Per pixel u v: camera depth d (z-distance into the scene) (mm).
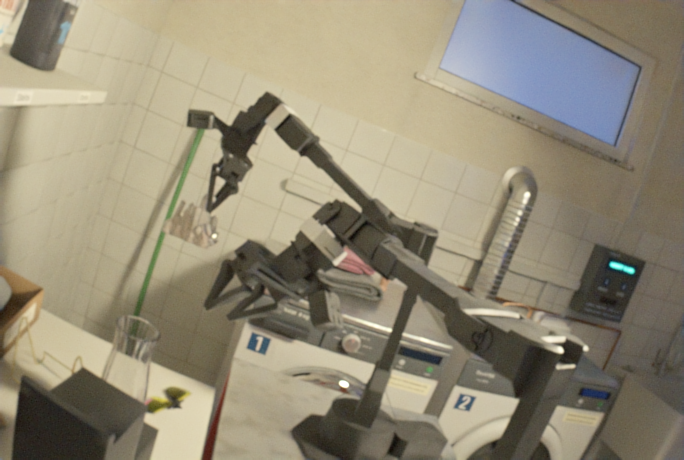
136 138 2000
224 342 2057
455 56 2336
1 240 1088
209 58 2063
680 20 2502
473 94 2324
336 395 1113
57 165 1376
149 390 833
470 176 2271
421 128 2238
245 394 954
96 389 474
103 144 1778
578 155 2379
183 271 2030
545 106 2418
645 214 2454
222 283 677
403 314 909
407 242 895
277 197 2113
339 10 2174
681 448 1837
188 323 2028
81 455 385
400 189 2212
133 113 1998
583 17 2389
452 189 2255
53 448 383
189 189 2042
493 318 504
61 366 749
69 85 783
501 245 2151
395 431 939
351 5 2184
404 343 1571
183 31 2048
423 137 2239
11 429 524
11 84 564
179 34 2045
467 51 2347
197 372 2029
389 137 2204
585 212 2379
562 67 2436
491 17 2370
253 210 2093
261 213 2100
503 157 2307
